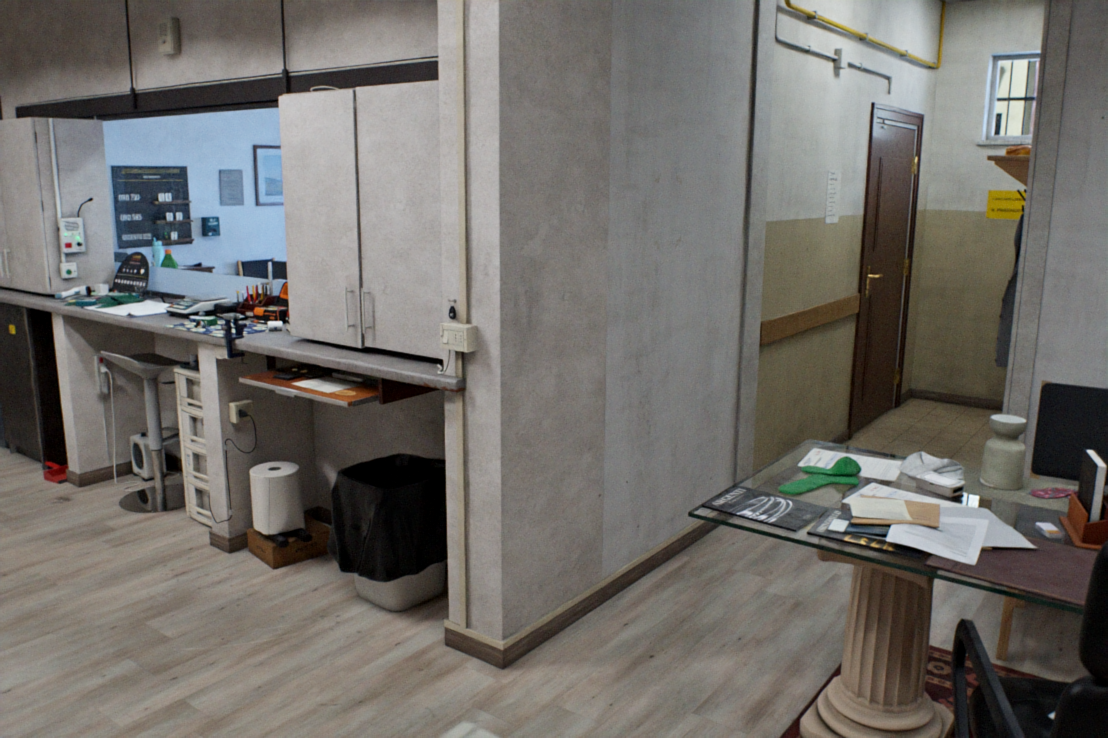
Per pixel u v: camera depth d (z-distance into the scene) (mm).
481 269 2829
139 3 4566
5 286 5127
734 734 2698
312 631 3297
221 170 8236
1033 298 3485
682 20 3471
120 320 4159
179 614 3409
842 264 5300
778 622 3391
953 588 3674
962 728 1913
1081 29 3250
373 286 3254
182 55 4408
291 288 3542
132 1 4603
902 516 2371
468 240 2842
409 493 3328
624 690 2933
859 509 2433
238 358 3724
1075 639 3253
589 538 3412
